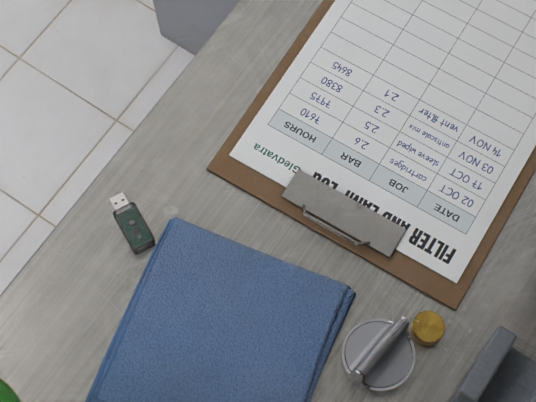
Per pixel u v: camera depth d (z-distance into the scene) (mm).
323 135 932
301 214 906
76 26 1952
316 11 980
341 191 913
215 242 889
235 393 843
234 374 849
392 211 907
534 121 941
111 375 847
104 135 1874
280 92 947
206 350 854
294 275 878
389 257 891
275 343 859
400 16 978
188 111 944
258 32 974
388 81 953
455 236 900
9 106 1890
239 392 843
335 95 947
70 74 1916
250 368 851
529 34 973
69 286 883
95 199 911
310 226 903
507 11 982
